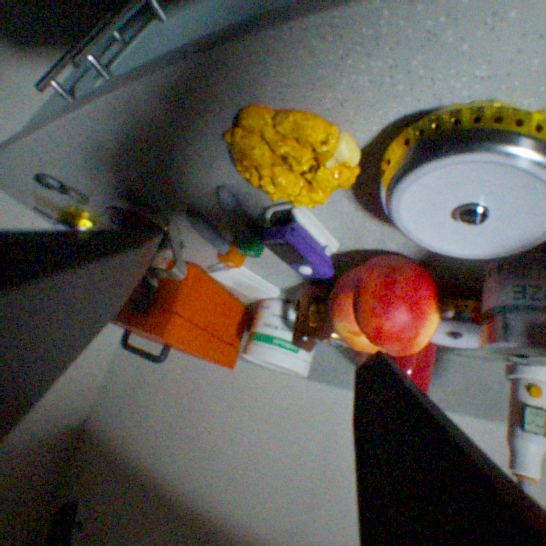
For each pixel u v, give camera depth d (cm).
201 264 45.7
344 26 11.7
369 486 6.1
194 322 46.2
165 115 20.0
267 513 47.3
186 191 28.4
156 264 33.7
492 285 18.5
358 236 26.1
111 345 80.8
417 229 17.3
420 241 18.0
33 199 45.1
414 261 24.6
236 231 28.3
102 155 27.0
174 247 33.6
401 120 15.0
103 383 77.6
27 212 60.2
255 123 16.2
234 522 48.5
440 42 10.9
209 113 18.8
